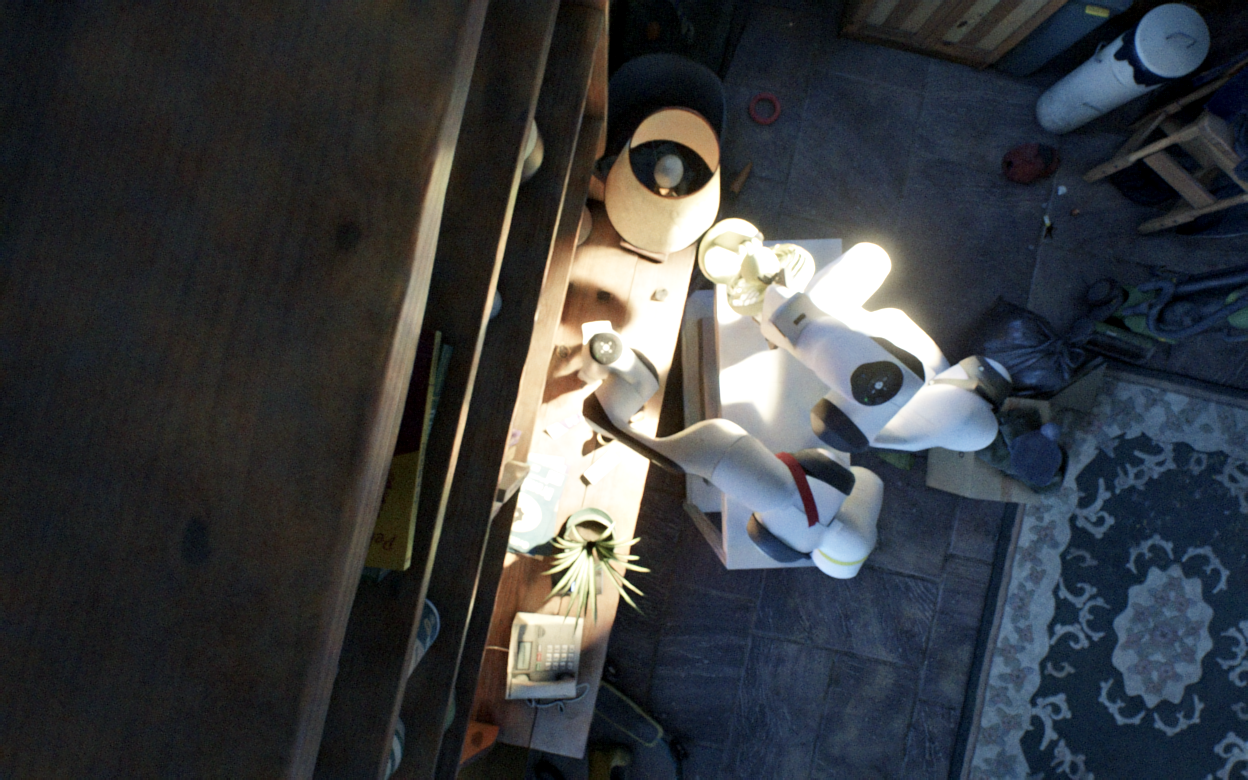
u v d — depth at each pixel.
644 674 2.156
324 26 0.145
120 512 0.143
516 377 0.650
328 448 0.144
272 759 0.143
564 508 1.302
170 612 0.143
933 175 2.189
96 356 0.144
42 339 0.144
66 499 0.143
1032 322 1.874
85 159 0.144
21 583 0.143
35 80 0.144
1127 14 2.151
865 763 2.161
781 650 2.163
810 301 0.702
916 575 2.174
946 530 2.173
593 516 1.192
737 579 2.164
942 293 2.186
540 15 0.403
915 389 0.666
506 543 0.907
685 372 2.032
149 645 0.143
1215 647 2.167
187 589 0.143
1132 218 2.195
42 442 0.143
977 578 2.174
